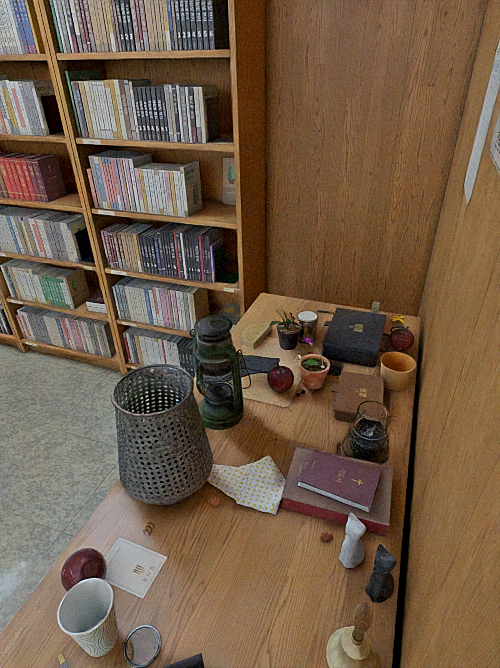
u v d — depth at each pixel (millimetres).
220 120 1853
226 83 1767
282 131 1808
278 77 1707
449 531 509
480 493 408
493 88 848
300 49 1632
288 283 2180
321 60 1627
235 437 1066
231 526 863
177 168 1804
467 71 1495
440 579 509
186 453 822
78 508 1792
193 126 1636
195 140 1662
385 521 824
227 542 835
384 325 1414
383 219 1856
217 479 946
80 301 2441
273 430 1085
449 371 739
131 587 765
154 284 2198
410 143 1669
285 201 1962
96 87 1689
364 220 1884
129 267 2112
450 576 463
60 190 2129
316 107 1717
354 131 1715
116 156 1851
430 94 1566
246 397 1186
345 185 1835
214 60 1737
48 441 2110
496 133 692
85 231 2206
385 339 1427
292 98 1730
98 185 1924
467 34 1444
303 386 1228
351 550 766
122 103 1687
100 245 2087
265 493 918
